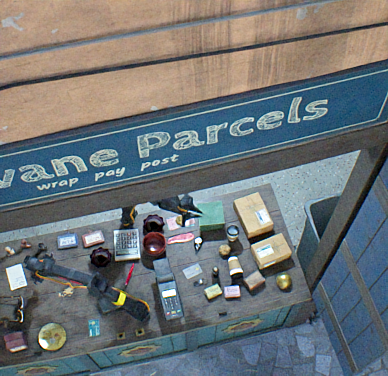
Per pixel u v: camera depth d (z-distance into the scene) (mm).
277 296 2770
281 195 4031
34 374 3066
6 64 1054
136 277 2888
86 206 1519
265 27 1136
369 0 1135
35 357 2658
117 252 2954
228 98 1282
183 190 1564
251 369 3319
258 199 3015
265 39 1165
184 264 2915
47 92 1146
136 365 3387
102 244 3011
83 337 2711
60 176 1377
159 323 2733
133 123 1267
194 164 1470
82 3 981
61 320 2770
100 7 998
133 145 1337
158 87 1215
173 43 1117
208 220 2959
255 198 3020
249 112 1334
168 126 1306
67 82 1133
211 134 1373
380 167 1758
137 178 1463
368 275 1965
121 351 2968
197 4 1044
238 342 3433
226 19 1066
